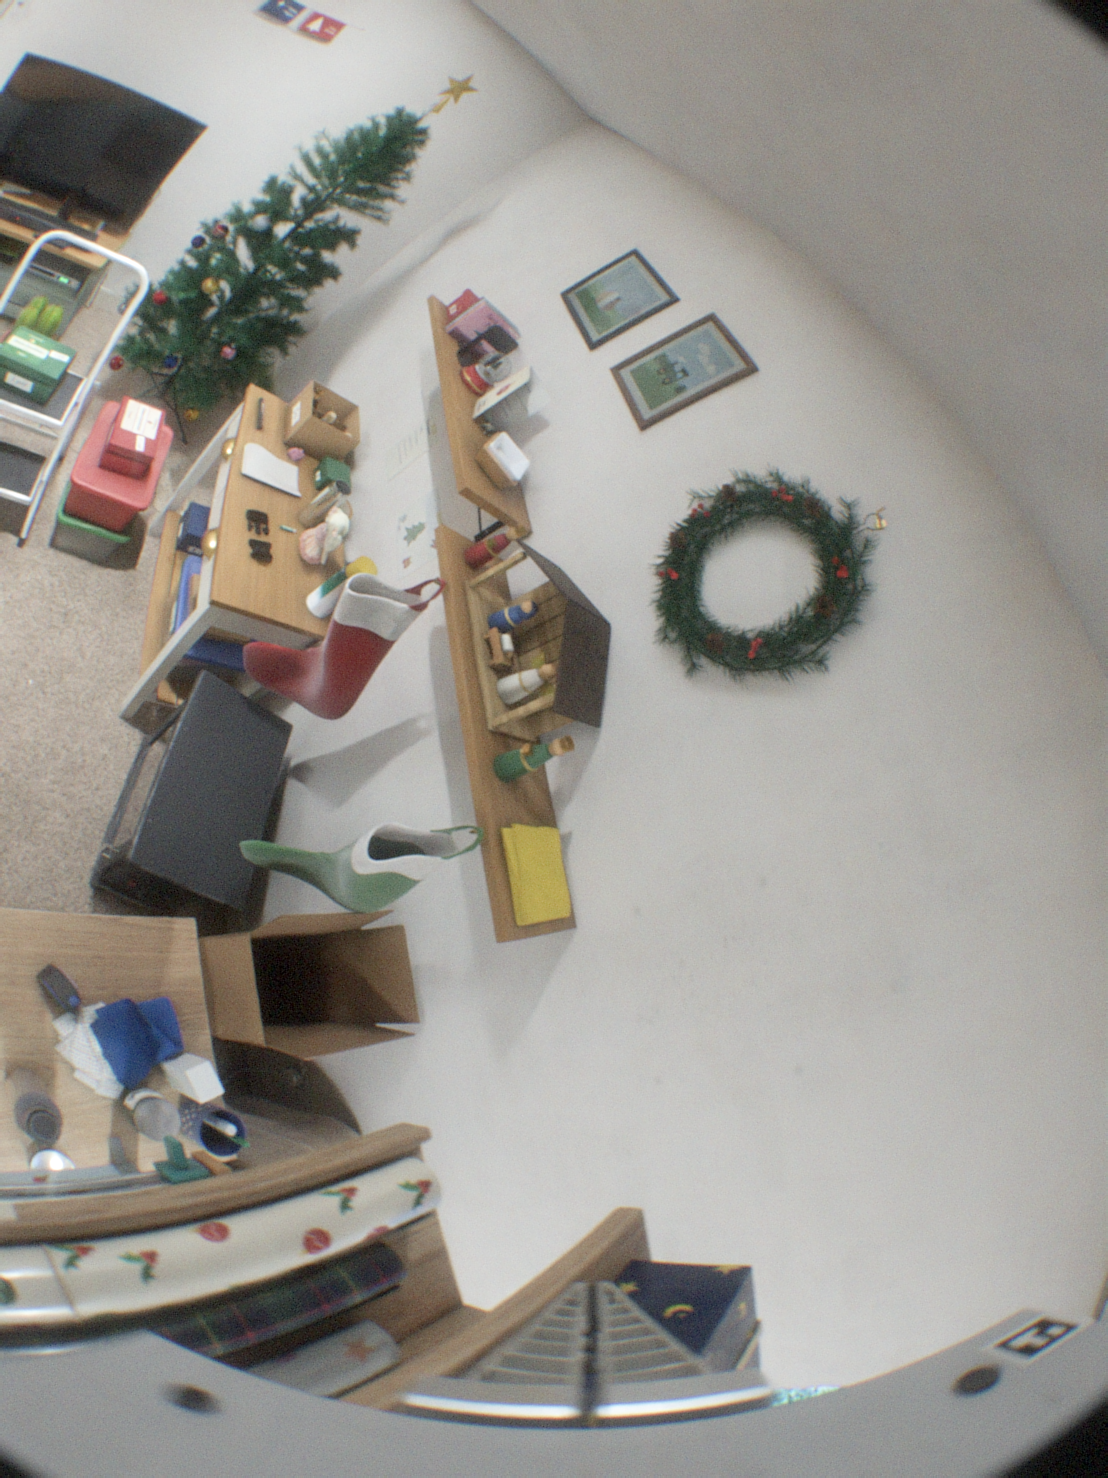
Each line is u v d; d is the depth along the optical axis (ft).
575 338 3.772
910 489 2.211
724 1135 2.168
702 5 0.805
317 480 4.775
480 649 3.074
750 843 2.469
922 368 2.098
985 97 0.346
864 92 0.722
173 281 4.307
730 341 2.904
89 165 3.014
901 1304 1.240
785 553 2.593
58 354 3.226
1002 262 0.878
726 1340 0.443
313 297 6.826
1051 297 0.769
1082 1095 1.176
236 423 4.535
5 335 3.767
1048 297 0.783
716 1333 0.435
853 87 0.739
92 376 3.687
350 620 3.158
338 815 4.303
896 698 2.167
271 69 3.026
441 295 5.196
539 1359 0.193
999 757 1.832
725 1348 0.433
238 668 4.922
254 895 4.931
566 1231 2.468
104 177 3.297
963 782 1.920
